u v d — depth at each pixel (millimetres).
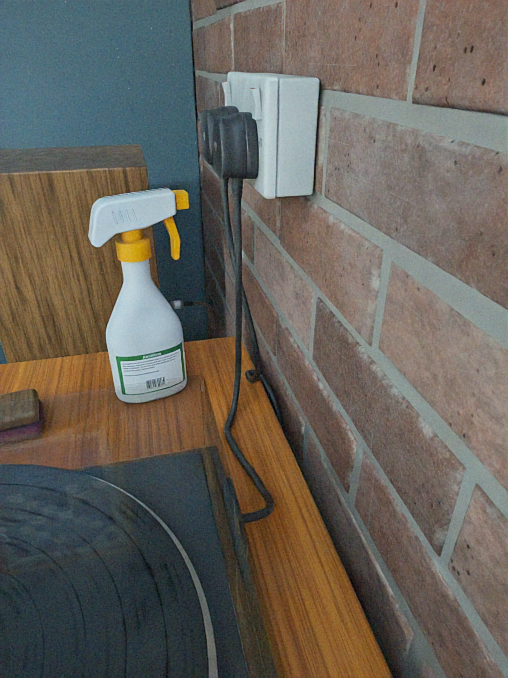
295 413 531
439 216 236
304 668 306
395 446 307
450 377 244
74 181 627
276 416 524
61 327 722
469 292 223
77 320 723
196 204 1067
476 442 230
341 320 377
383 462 327
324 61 342
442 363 250
